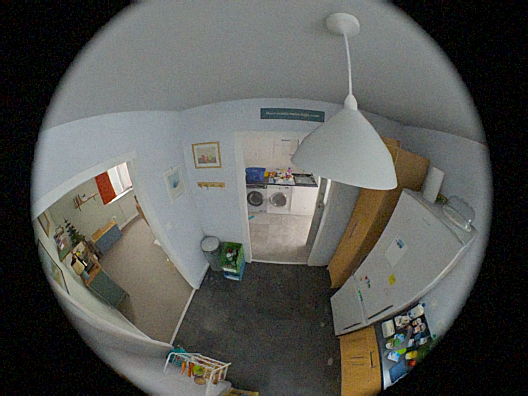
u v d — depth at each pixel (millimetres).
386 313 430
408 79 180
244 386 404
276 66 430
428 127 494
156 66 248
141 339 401
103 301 596
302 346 890
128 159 682
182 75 399
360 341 518
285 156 3336
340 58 271
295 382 432
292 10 101
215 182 1535
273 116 1126
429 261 279
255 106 1111
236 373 569
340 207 1475
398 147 650
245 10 106
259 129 1214
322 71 418
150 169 945
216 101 1066
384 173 161
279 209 3444
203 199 1689
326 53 265
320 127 240
